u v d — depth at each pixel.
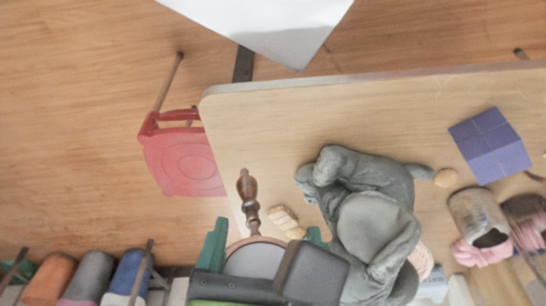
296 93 0.422
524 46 1.155
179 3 0.430
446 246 0.705
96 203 1.934
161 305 2.318
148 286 2.483
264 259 0.276
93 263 2.298
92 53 1.212
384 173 0.443
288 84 0.422
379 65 1.223
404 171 0.462
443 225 0.644
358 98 0.425
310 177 0.495
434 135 0.470
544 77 0.396
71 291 2.145
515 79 0.399
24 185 1.820
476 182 0.545
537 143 0.477
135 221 2.072
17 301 2.487
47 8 1.093
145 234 2.190
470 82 0.404
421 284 0.734
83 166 1.689
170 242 2.263
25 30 1.152
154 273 2.214
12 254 2.455
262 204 0.606
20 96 1.366
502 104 0.427
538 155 0.495
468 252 0.666
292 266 0.123
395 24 1.107
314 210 0.616
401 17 1.090
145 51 1.202
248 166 0.529
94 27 1.138
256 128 0.468
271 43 0.468
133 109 1.404
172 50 1.196
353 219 0.407
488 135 0.413
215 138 0.484
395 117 0.447
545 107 0.429
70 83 1.313
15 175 1.756
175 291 2.419
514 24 1.098
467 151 0.420
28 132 1.518
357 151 0.497
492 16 1.080
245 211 0.330
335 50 1.182
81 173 1.731
